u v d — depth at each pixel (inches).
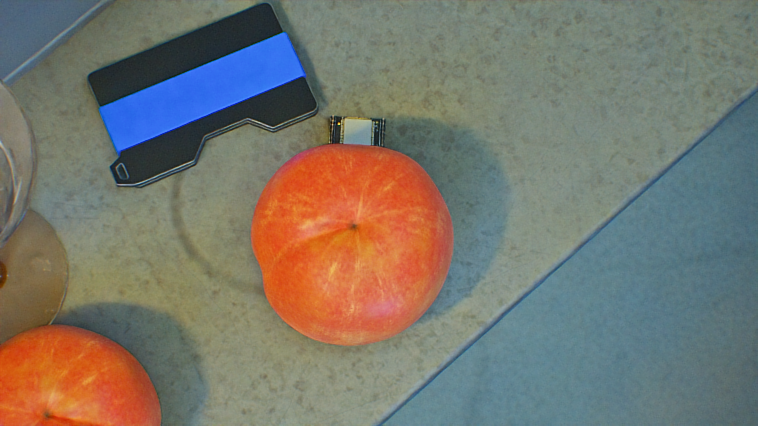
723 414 67.06
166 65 33.77
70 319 32.91
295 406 32.60
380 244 30.37
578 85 34.23
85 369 29.81
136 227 33.36
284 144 33.82
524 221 33.55
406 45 34.36
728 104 34.21
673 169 69.38
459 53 34.34
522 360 67.40
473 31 34.46
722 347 67.69
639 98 34.20
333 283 30.28
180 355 32.79
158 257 33.23
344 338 31.13
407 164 31.18
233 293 33.09
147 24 34.35
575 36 34.48
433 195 31.18
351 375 32.76
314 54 34.27
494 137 33.94
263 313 33.01
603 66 34.34
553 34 34.48
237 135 33.84
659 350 67.61
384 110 34.03
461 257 33.35
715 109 34.18
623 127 34.05
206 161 33.70
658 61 34.39
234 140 33.82
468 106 34.08
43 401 29.66
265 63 33.76
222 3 34.49
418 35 34.41
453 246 33.40
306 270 30.36
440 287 31.50
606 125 34.05
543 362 67.40
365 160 30.90
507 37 34.44
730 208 69.04
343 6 34.53
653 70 34.34
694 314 67.98
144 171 33.25
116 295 33.04
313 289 30.37
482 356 67.41
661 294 68.14
